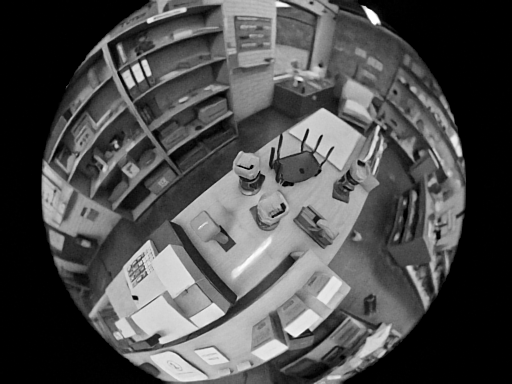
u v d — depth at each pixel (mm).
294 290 268
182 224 555
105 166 762
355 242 1293
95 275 890
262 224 490
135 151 1170
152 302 222
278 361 631
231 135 1915
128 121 880
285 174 621
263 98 2169
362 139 788
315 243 508
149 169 1220
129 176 1198
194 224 366
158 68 730
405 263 789
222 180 647
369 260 1159
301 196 603
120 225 1411
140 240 1341
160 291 286
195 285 286
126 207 1353
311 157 655
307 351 677
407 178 1671
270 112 2328
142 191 1410
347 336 565
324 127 799
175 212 1525
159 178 1413
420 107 925
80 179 559
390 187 1595
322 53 1949
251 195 604
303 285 272
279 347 121
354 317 648
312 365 409
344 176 531
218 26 575
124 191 1110
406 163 1859
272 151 537
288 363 591
